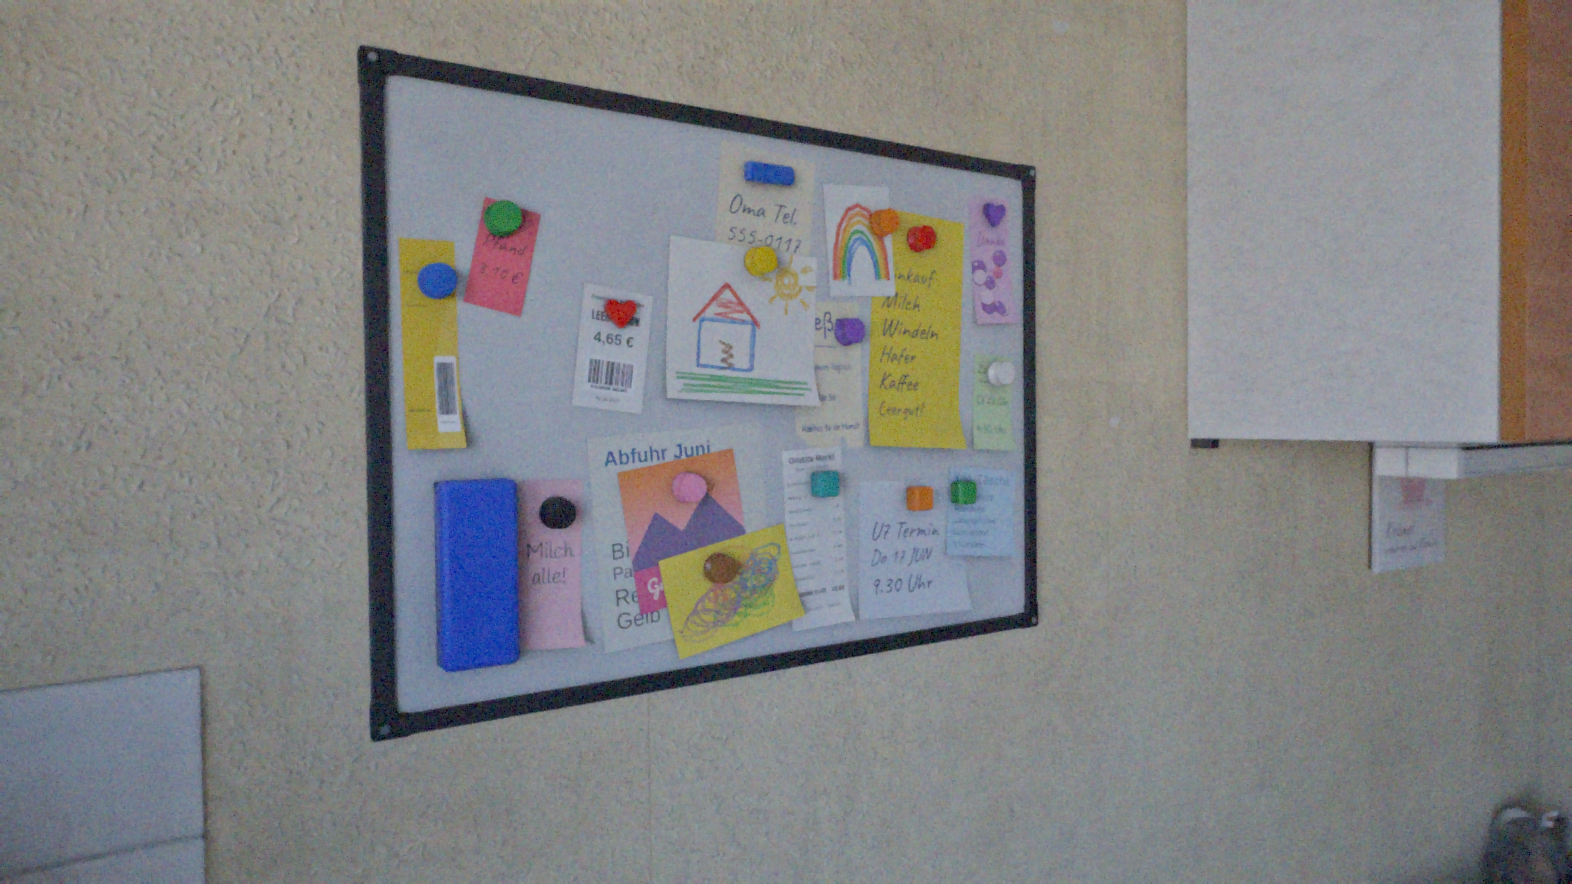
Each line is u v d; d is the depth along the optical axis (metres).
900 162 0.848
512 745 0.680
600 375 0.702
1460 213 0.840
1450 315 0.848
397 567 0.630
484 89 0.655
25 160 0.533
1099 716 1.007
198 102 0.576
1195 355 1.064
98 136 0.550
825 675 0.822
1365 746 1.288
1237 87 1.015
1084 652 0.993
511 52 0.674
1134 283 1.028
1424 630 1.368
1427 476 0.877
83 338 0.548
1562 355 0.839
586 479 0.698
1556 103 0.826
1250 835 1.151
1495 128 0.816
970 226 0.891
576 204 0.692
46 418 0.539
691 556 0.742
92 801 0.552
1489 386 0.824
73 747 0.547
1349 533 1.260
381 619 0.621
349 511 0.622
